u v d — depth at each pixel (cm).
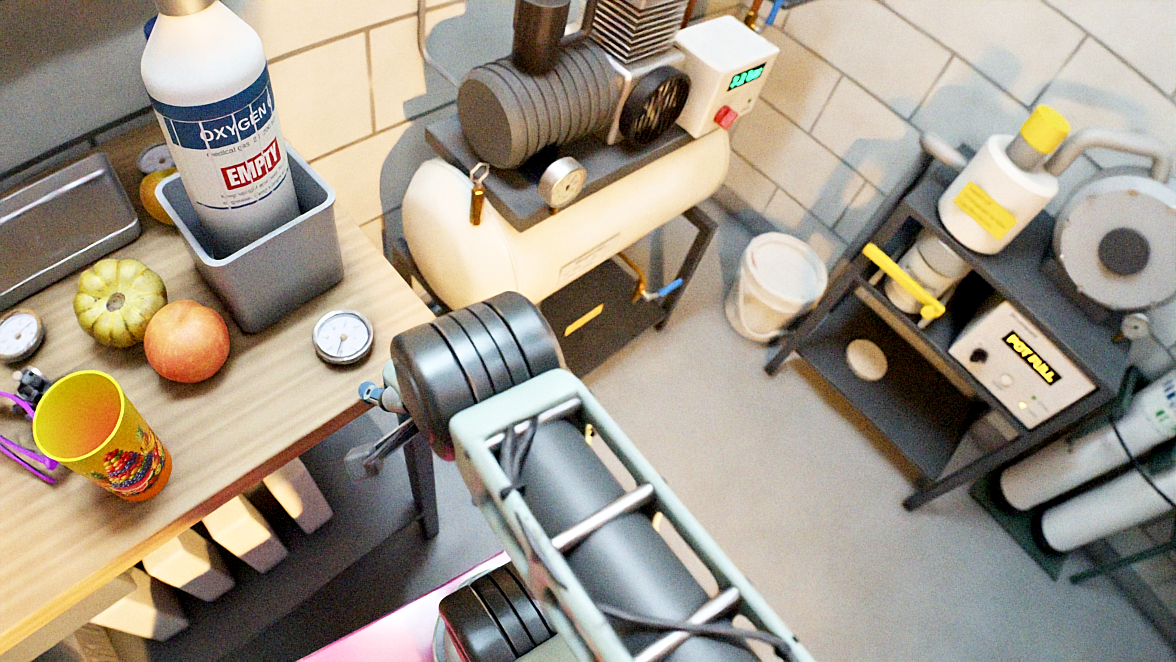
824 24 153.6
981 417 171.9
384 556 133.2
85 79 65.0
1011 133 131.5
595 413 30.1
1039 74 119.6
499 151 89.8
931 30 133.5
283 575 105.4
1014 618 149.4
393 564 132.6
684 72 103.2
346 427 123.8
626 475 155.0
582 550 26.1
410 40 100.4
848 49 152.5
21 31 55.0
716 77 98.9
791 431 170.9
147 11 65.3
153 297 55.0
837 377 167.5
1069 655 145.0
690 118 107.8
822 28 154.7
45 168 68.4
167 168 65.2
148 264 64.1
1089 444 136.8
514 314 33.2
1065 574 159.6
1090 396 107.5
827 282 172.1
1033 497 156.0
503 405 29.9
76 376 43.4
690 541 26.5
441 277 105.2
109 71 66.8
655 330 181.6
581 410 31.4
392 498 117.7
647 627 23.7
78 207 66.0
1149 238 96.2
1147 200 93.5
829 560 151.3
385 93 105.3
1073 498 154.0
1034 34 115.9
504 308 33.5
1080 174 123.2
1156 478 125.5
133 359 57.7
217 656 95.0
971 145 140.8
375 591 128.6
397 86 106.1
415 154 122.9
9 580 43.5
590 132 98.2
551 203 88.5
